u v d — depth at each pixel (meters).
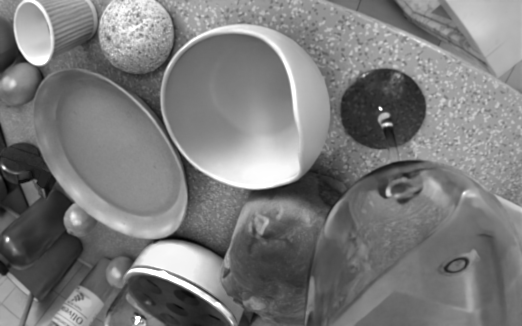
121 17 0.201
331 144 0.246
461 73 0.177
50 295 0.506
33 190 0.493
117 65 0.232
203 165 0.228
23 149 0.383
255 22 0.209
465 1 0.283
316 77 0.161
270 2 0.197
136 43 0.209
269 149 0.245
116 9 0.202
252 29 0.158
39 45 0.228
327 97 0.171
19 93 0.275
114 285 0.442
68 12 0.206
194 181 0.323
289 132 0.239
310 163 0.175
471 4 0.281
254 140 0.252
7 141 0.432
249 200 0.249
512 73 0.813
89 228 0.394
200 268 0.331
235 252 0.233
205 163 0.231
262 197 0.234
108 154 0.337
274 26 0.206
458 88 0.184
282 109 0.232
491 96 0.176
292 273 0.210
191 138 0.234
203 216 0.352
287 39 0.163
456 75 0.179
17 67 0.271
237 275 0.242
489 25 0.285
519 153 0.188
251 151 0.249
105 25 0.209
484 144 0.197
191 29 0.226
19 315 0.447
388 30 0.181
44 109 0.317
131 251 0.473
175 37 0.235
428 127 0.209
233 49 0.215
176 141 0.218
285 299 0.230
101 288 0.477
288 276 0.212
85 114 0.311
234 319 0.330
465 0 0.282
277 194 0.233
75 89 0.296
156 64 0.232
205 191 0.326
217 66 0.227
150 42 0.212
